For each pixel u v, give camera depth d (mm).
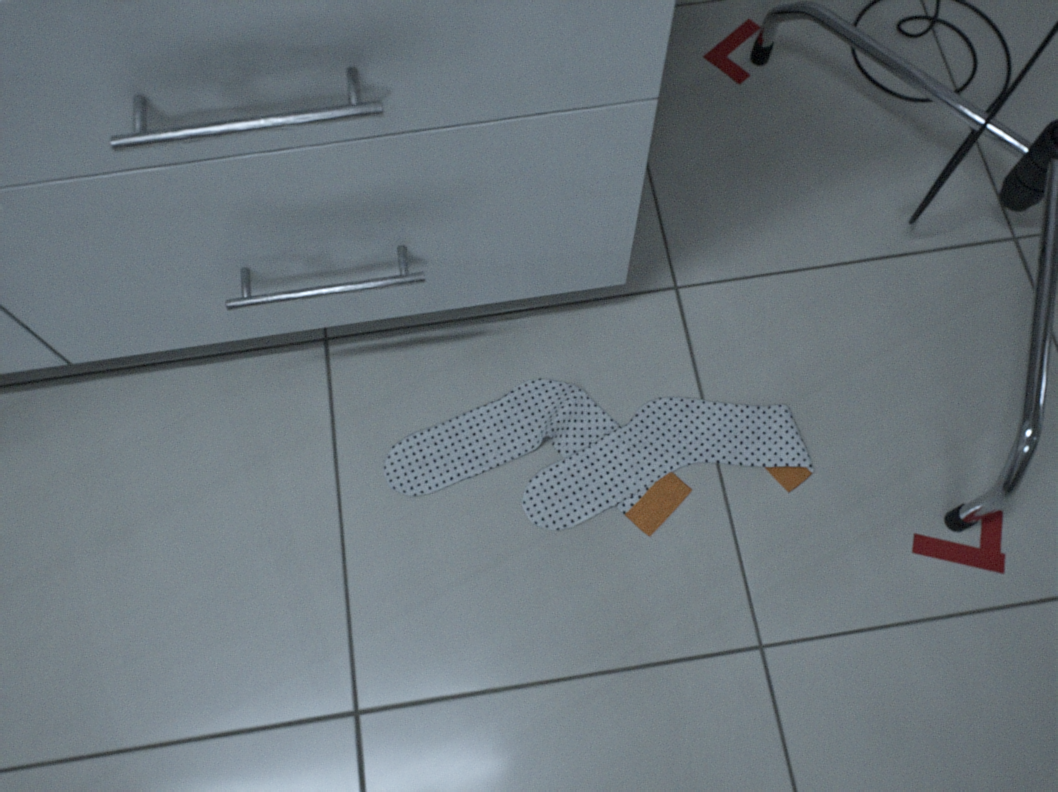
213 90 704
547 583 1066
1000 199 1154
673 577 1067
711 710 1014
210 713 1020
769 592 1059
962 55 1330
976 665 1028
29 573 1078
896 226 1230
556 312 1191
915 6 1364
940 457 1115
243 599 1064
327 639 1047
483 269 1024
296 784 992
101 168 767
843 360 1162
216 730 1013
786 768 992
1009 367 1156
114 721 1018
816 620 1047
